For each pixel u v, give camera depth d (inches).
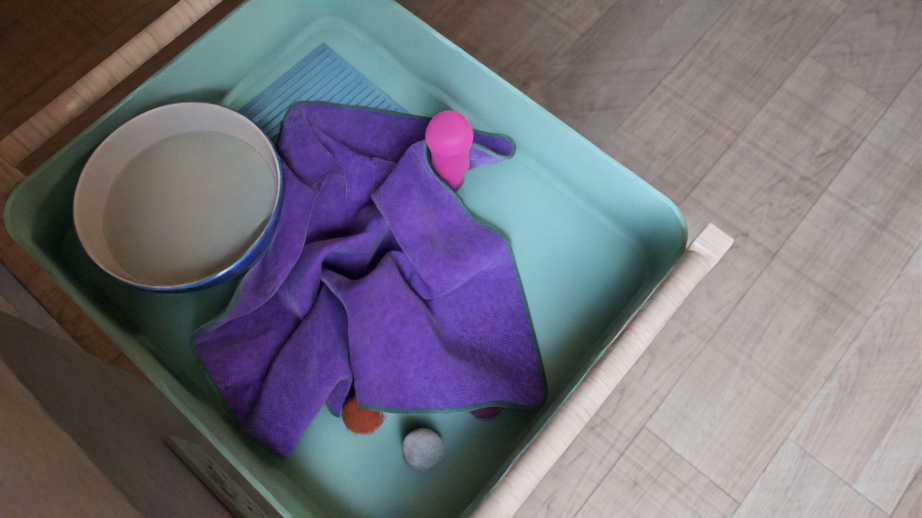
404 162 20.38
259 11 22.38
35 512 13.35
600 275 21.37
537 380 19.76
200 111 20.71
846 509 43.99
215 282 18.83
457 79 22.31
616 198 20.83
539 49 57.14
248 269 19.84
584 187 21.70
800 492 44.37
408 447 18.38
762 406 46.39
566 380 20.16
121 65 19.85
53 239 21.19
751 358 47.59
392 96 23.80
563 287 21.23
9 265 50.38
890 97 55.24
